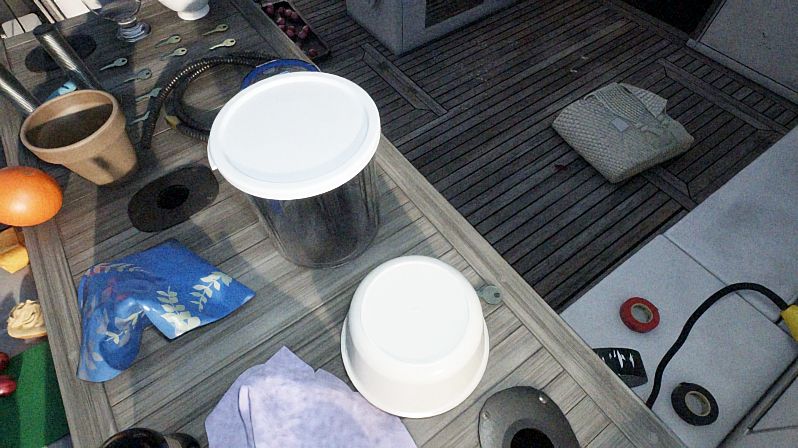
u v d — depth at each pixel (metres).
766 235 0.892
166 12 0.806
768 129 1.720
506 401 0.403
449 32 2.147
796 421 0.581
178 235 0.522
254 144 0.375
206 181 0.565
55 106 0.523
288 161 0.363
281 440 0.355
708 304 0.627
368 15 2.067
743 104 1.804
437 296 0.354
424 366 0.322
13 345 0.857
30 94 0.572
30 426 0.766
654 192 1.554
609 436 0.389
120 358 0.410
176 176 0.570
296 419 0.374
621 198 1.542
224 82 0.686
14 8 1.913
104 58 0.729
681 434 0.687
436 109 1.829
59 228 0.532
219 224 0.530
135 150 0.570
